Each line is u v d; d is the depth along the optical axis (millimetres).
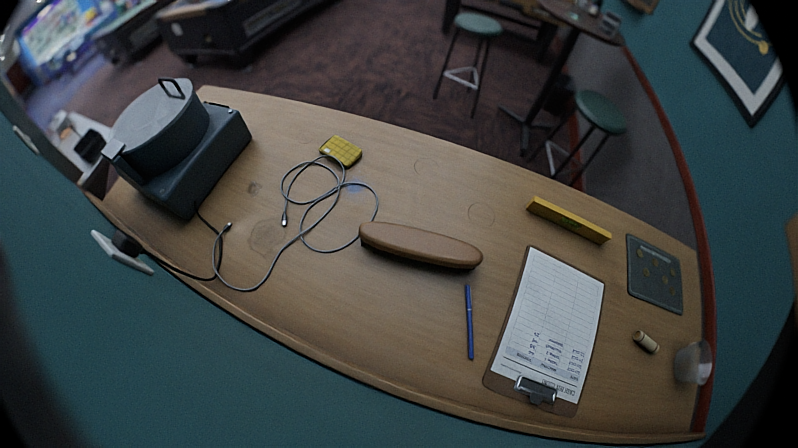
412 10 3143
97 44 2422
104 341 86
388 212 573
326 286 496
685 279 483
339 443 133
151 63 2781
